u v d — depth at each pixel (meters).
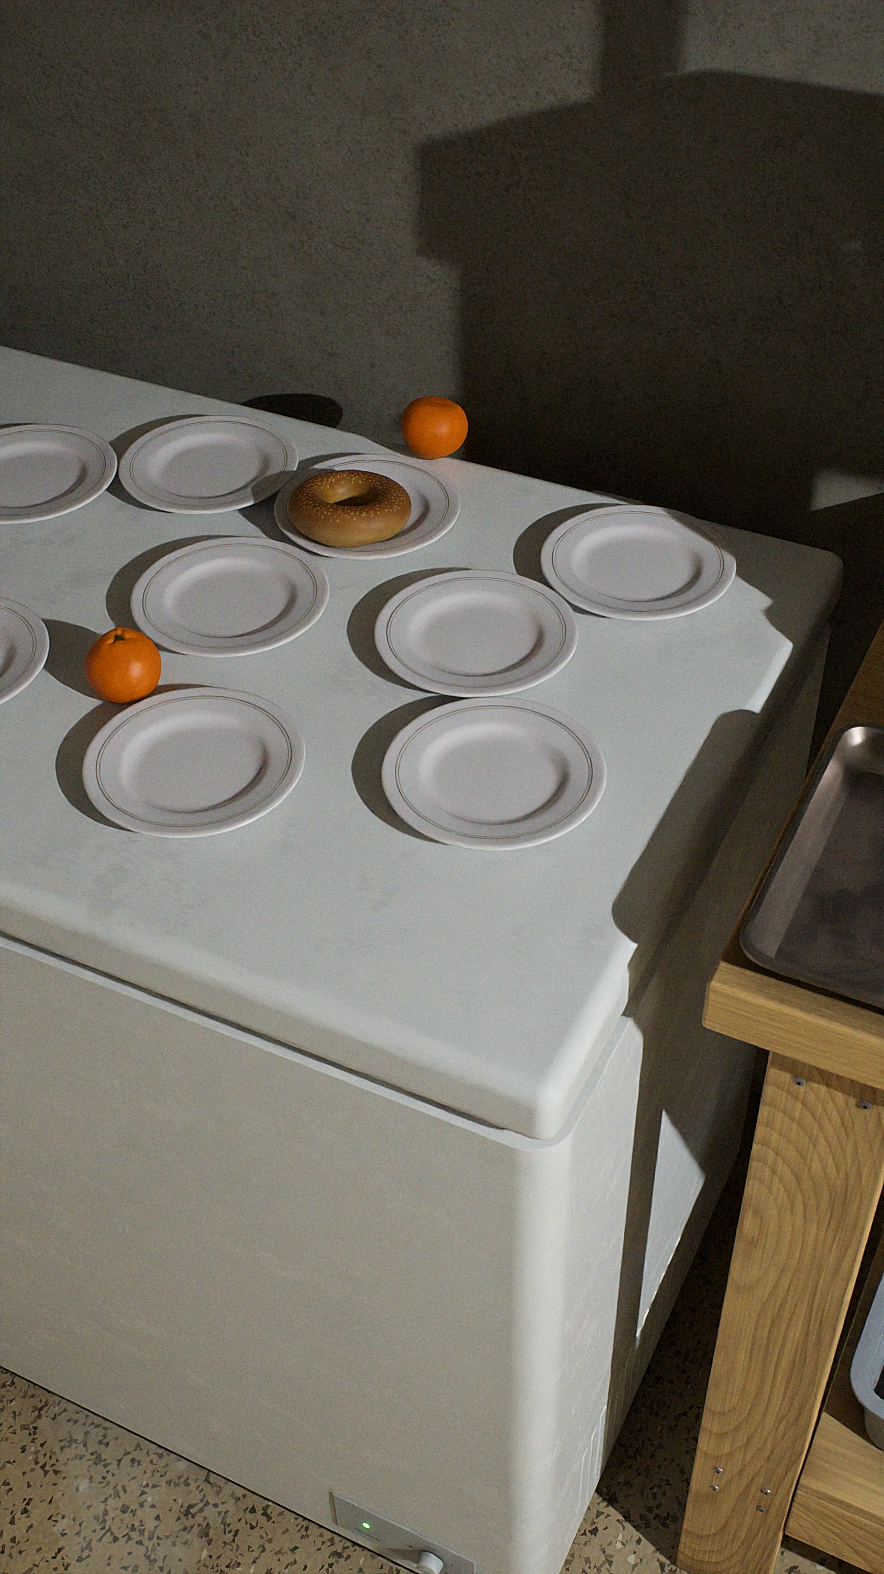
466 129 1.425
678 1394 1.775
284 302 1.628
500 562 1.395
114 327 1.748
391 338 1.599
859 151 1.290
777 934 1.045
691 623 1.330
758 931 1.029
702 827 1.173
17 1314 1.651
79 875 1.138
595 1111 1.110
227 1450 1.630
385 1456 1.464
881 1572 1.462
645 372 1.498
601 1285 1.338
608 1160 1.205
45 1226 1.477
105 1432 1.755
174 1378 1.571
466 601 1.342
